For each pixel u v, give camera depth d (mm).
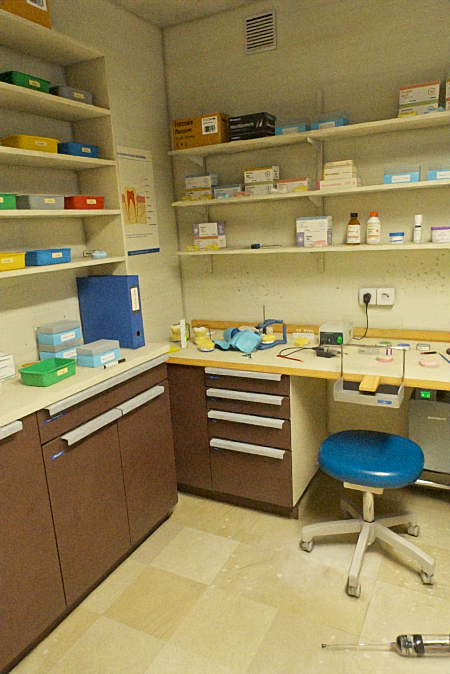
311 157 2438
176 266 2914
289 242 2595
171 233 2847
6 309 1885
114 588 1970
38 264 1795
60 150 1902
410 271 2347
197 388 2359
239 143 2350
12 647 1539
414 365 2008
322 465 1917
